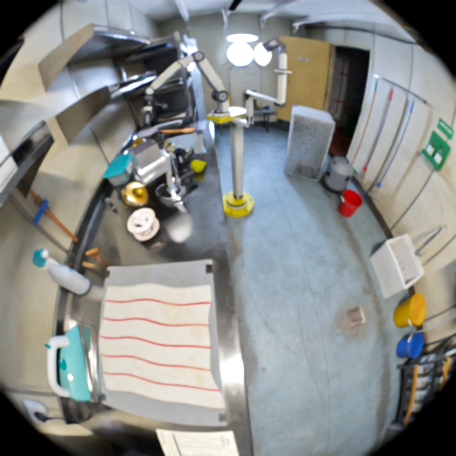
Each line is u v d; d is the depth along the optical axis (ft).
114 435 0.455
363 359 2.544
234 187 5.465
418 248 2.987
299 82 6.699
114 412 0.695
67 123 1.391
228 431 0.673
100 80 2.020
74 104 1.232
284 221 5.583
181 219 2.058
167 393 0.916
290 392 2.539
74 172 1.866
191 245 1.833
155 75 2.811
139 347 1.178
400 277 2.816
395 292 2.942
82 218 1.991
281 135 9.447
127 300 1.459
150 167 1.712
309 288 4.167
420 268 2.703
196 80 5.836
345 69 6.203
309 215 5.641
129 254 1.815
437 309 1.566
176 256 1.765
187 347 1.191
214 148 3.022
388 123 3.355
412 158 2.793
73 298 1.470
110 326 1.283
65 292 1.412
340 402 1.914
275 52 6.163
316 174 6.363
